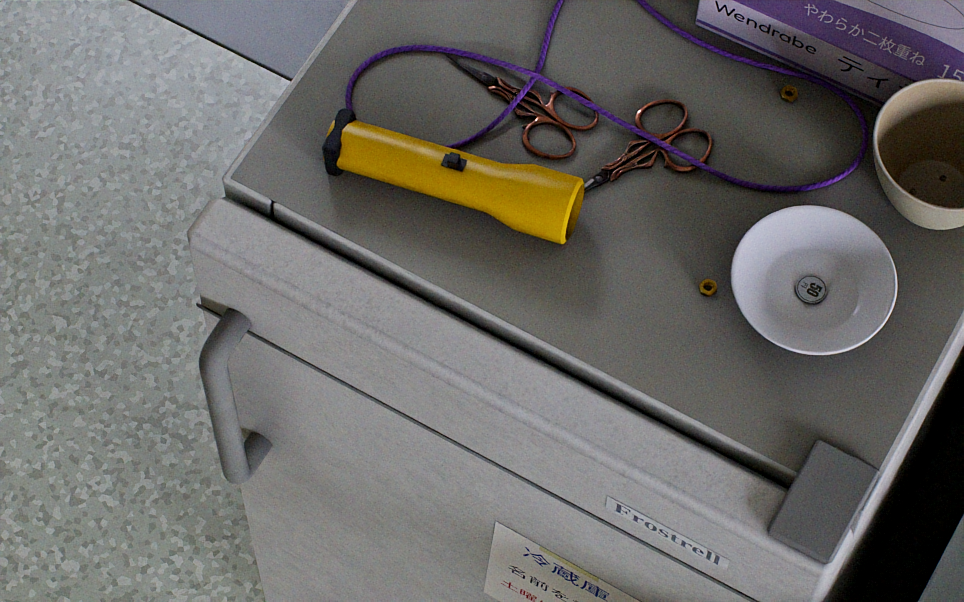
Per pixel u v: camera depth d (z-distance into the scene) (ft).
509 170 5.141
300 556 6.683
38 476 7.915
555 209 5.093
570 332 5.117
